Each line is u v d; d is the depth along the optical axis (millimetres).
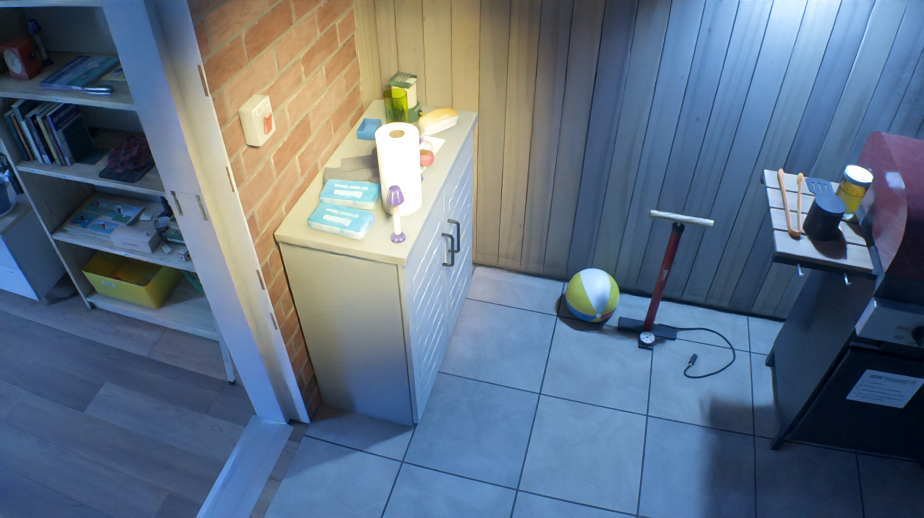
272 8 1471
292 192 1772
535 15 1949
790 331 2135
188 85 1294
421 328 1942
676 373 2337
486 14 1991
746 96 1935
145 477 2012
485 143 2335
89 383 2297
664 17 1836
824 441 1926
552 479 2028
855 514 1871
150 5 1159
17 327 2502
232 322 1822
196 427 2169
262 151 1563
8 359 2370
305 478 2031
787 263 1552
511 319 2550
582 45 1974
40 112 1914
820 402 1807
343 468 2061
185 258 2157
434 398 2271
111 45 1944
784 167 2051
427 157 1850
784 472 2009
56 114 1924
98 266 2540
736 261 2373
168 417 2196
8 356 2381
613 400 2255
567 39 1973
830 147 1948
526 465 2068
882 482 1949
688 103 2003
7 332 2479
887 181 1500
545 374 2347
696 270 2459
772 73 1848
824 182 1753
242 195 1508
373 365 1980
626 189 2299
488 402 2256
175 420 2188
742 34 1798
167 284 2525
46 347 2424
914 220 1361
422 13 2051
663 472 2034
